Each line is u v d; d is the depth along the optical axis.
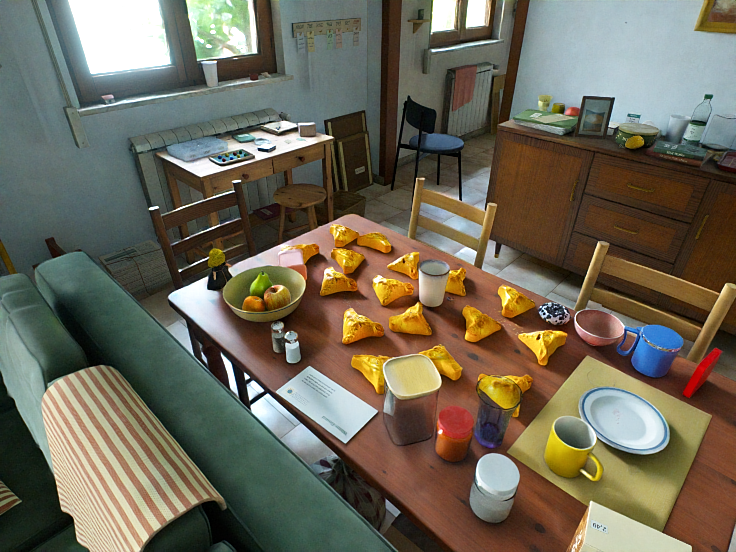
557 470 0.889
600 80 2.532
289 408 1.044
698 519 0.829
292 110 3.273
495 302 1.368
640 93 2.426
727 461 0.928
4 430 1.344
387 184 4.029
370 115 3.808
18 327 1.067
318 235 1.706
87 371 0.941
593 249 2.471
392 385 0.880
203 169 2.341
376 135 3.850
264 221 3.046
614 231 2.356
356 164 3.828
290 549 0.739
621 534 0.639
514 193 2.665
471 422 0.888
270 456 0.876
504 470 0.791
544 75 2.726
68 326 1.302
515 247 2.808
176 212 1.658
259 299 1.291
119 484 0.729
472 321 1.236
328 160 2.868
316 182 3.712
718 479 0.895
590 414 1.003
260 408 1.972
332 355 1.175
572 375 1.120
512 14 4.827
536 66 2.737
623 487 0.877
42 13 2.080
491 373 1.126
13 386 1.210
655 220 2.202
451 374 1.101
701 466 0.918
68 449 0.820
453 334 1.246
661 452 0.941
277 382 1.097
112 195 2.604
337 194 3.505
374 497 1.444
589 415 1.001
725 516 0.834
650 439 0.953
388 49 3.415
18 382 1.176
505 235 2.822
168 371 1.061
